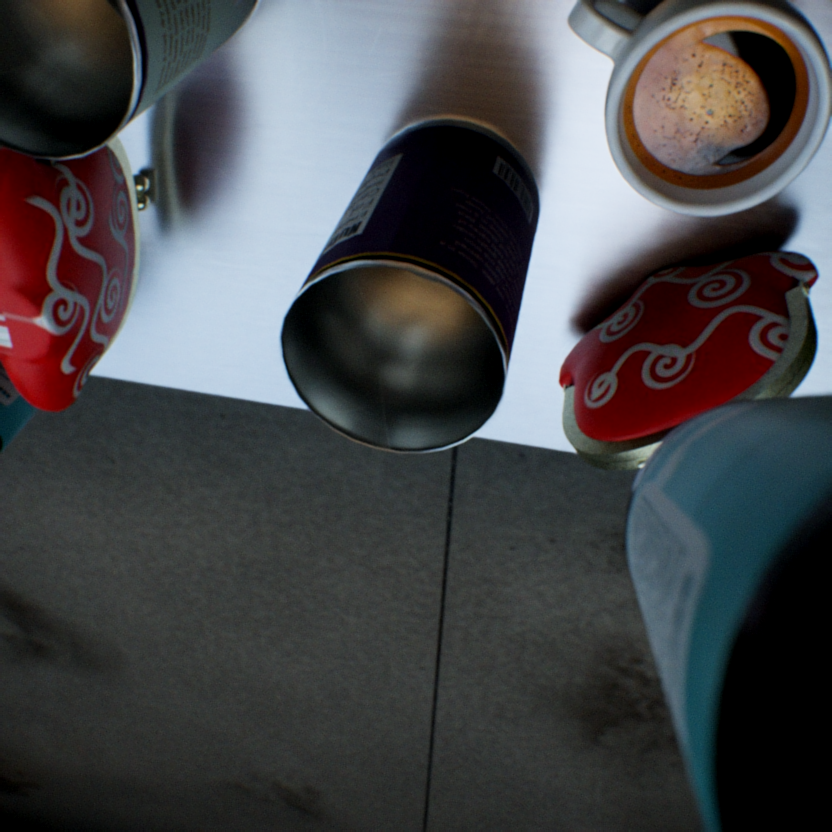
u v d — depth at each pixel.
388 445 0.298
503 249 0.285
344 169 0.355
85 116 0.279
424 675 2.158
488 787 2.465
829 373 0.371
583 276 0.365
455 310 0.360
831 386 0.375
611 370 0.330
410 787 2.562
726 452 0.073
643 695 2.025
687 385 0.300
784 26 0.238
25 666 2.559
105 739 2.774
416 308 0.360
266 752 2.604
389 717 2.325
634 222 0.345
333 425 0.296
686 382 0.301
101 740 2.784
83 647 2.415
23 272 0.287
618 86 0.257
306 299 0.293
